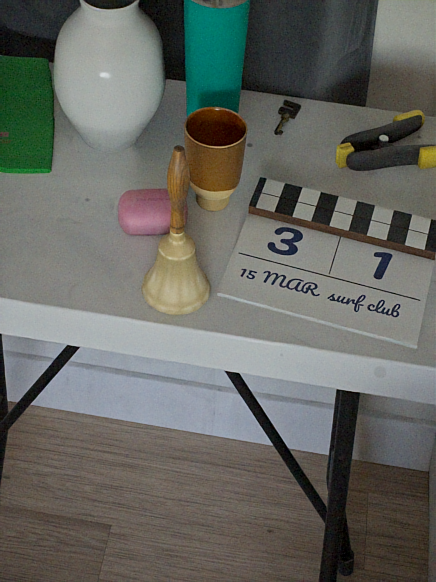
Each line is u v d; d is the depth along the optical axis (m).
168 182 1.363
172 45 1.845
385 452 2.283
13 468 2.248
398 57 1.897
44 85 1.729
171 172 1.354
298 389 2.259
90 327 1.417
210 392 2.275
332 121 1.712
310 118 1.714
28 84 1.730
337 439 1.583
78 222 1.523
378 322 1.414
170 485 2.238
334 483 1.613
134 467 2.264
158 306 1.413
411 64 1.900
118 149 1.629
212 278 1.461
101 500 2.205
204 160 1.496
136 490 2.226
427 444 2.257
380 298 1.444
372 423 2.253
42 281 1.441
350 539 2.171
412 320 1.419
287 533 2.174
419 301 1.443
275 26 1.728
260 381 2.263
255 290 1.442
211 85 1.580
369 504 2.230
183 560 2.121
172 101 1.727
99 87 1.546
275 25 1.728
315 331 1.404
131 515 2.184
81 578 2.083
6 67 1.759
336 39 1.770
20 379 2.332
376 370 1.384
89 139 1.615
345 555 2.087
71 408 2.349
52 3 1.823
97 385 2.310
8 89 1.718
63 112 1.694
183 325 1.400
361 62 1.837
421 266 1.489
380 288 1.456
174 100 1.729
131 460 2.276
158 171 1.608
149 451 2.294
